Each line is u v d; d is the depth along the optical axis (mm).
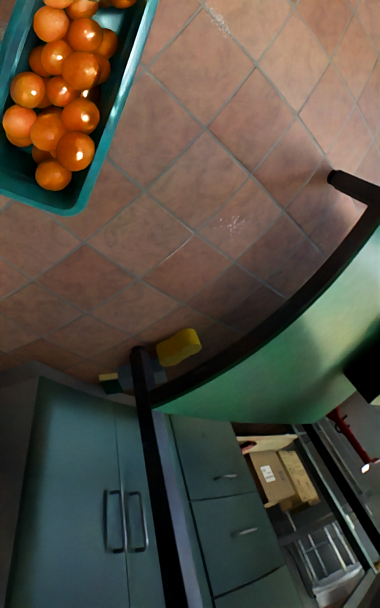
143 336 518
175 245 535
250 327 513
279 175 542
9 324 523
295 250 530
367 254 297
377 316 279
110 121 384
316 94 550
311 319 291
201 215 538
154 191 542
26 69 522
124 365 506
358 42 555
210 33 558
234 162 544
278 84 552
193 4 561
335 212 532
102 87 528
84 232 539
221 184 542
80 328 522
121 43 494
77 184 430
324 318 289
